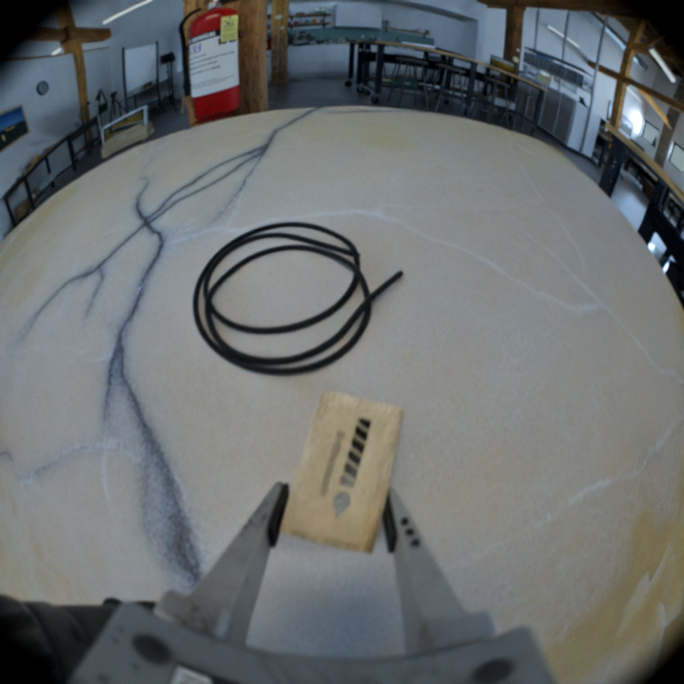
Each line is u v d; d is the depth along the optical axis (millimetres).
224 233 228
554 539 116
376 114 415
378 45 2040
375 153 314
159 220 244
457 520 128
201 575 107
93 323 181
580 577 97
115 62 2284
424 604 53
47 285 207
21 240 292
